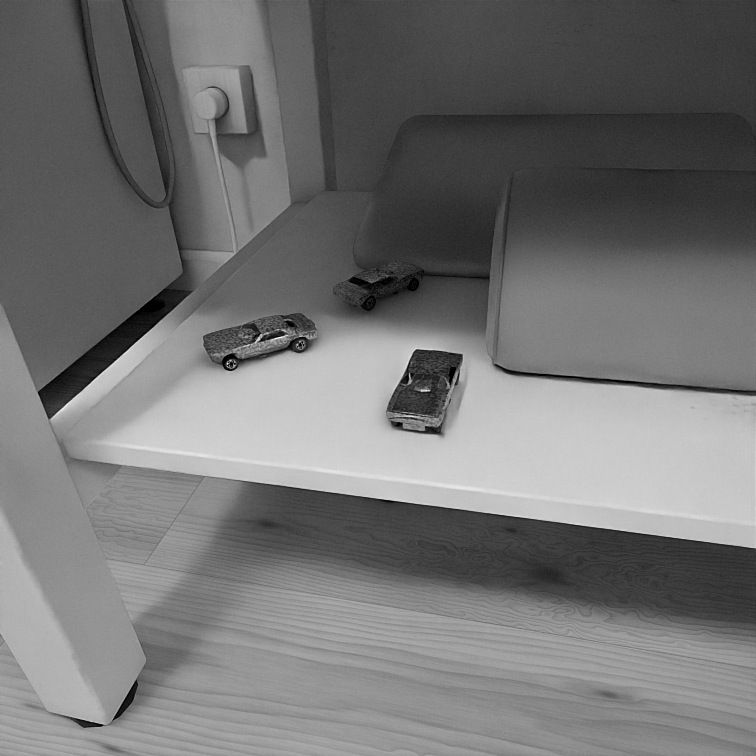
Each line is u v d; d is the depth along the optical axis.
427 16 0.762
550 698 0.429
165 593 0.518
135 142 0.856
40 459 0.329
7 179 0.650
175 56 0.857
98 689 0.397
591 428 0.336
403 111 0.828
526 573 0.520
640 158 0.565
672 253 0.325
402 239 0.532
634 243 0.330
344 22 0.787
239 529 0.577
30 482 0.324
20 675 0.460
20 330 0.685
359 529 0.570
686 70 0.732
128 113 0.835
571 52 0.748
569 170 0.380
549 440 0.328
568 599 0.497
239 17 0.812
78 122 0.745
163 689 0.446
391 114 0.834
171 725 0.424
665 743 0.401
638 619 0.479
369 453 0.325
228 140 0.904
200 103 0.813
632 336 0.340
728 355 0.333
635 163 0.562
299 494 0.613
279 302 0.488
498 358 0.374
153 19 0.837
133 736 0.419
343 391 0.377
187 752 0.409
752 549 0.532
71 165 0.739
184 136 0.916
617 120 0.611
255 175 0.924
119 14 0.800
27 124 0.670
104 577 0.393
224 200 0.957
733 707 0.419
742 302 0.320
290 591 0.515
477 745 0.405
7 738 0.421
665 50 0.726
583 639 0.466
